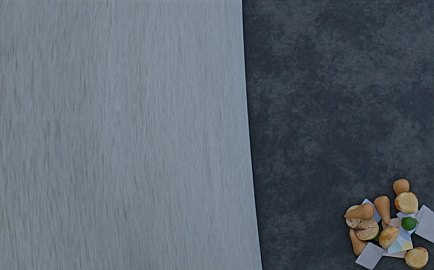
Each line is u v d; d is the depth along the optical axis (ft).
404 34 8.036
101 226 2.033
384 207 7.004
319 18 8.025
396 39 8.004
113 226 2.170
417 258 6.847
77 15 2.047
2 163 1.320
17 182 1.395
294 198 7.208
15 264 1.274
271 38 7.881
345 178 7.340
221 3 6.047
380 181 7.358
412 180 7.390
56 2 1.837
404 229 6.912
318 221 7.135
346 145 7.481
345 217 7.037
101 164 2.156
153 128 3.030
